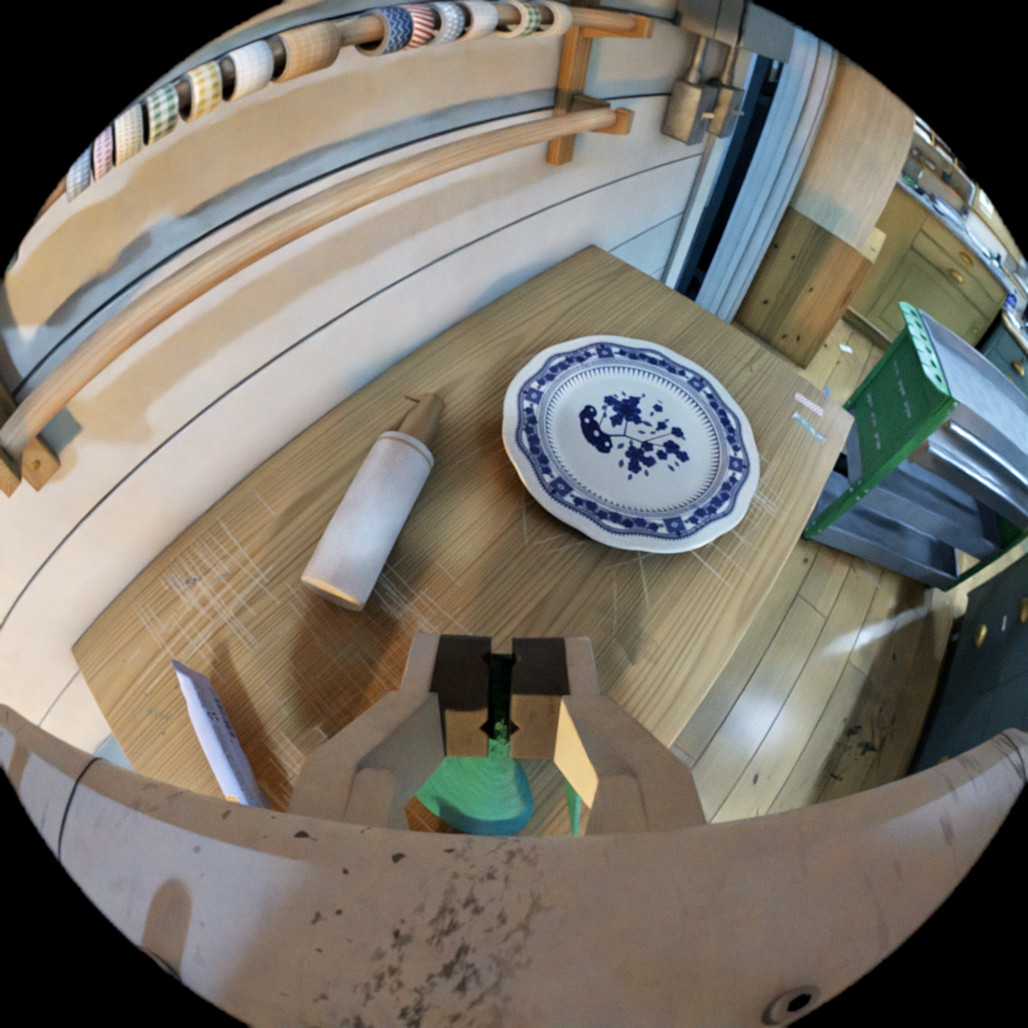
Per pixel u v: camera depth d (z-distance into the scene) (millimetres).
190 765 323
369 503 385
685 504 459
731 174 1457
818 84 907
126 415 294
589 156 515
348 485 455
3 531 227
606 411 510
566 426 496
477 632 403
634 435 499
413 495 417
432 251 451
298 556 418
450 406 507
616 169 578
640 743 68
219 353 337
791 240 1550
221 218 258
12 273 128
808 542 1508
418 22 174
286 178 275
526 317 581
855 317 2121
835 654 1332
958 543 1164
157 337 279
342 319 423
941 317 1704
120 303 235
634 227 742
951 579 1316
